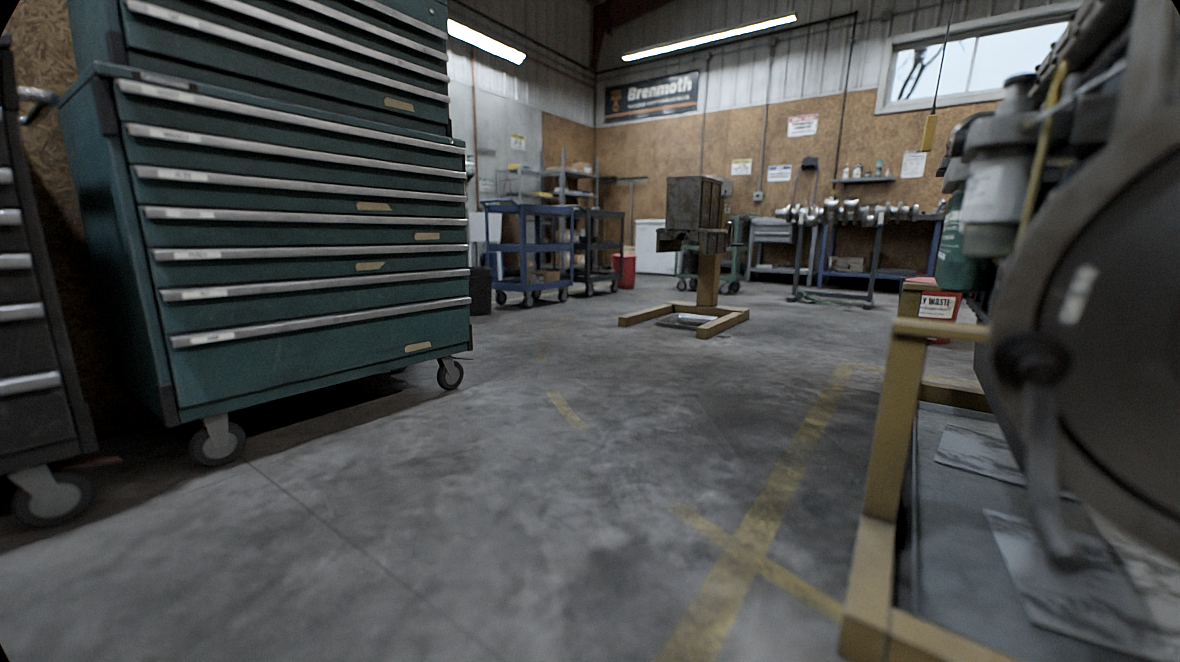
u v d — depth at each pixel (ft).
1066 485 1.885
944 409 5.607
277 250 3.989
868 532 2.921
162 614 2.550
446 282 5.622
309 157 4.094
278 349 4.183
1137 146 1.621
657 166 24.271
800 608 2.641
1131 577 2.913
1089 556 3.102
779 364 7.638
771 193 21.215
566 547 3.124
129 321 3.841
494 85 19.842
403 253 5.087
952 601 2.718
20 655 2.249
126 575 2.831
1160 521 1.747
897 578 2.889
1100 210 1.791
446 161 5.375
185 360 3.649
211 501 3.590
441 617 2.539
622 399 5.932
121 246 3.525
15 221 2.759
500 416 5.326
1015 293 1.869
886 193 18.658
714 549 3.125
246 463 4.170
